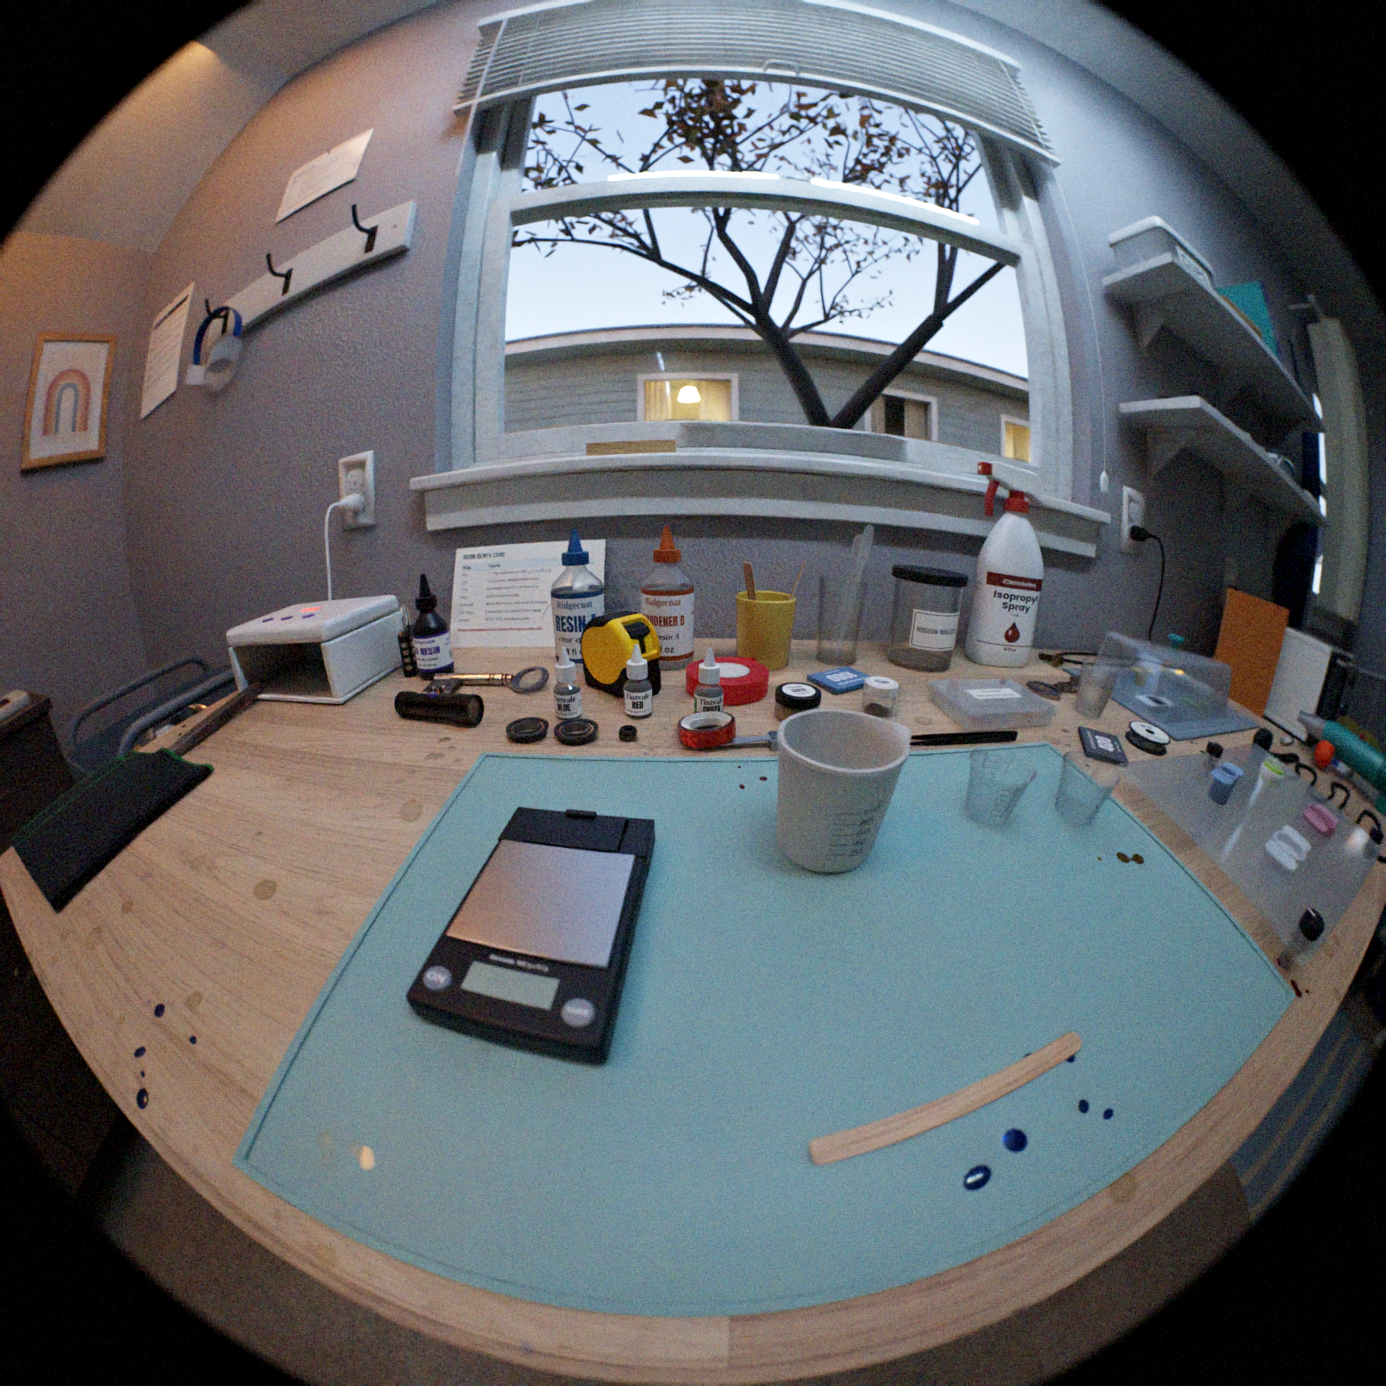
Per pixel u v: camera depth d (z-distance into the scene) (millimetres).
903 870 199
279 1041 92
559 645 471
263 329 430
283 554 587
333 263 386
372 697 415
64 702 399
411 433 522
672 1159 83
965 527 524
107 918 92
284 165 258
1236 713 304
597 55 224
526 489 539
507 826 215
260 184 266
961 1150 68
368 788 265
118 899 108
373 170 322
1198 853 148
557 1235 55
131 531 560
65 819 125
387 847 214
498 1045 118
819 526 553
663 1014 136
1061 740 310
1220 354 269
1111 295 342
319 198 328
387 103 237
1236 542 455
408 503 559
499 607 576
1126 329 362
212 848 178
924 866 200
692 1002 141
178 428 481
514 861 188
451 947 142
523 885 175
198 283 347
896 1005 130
